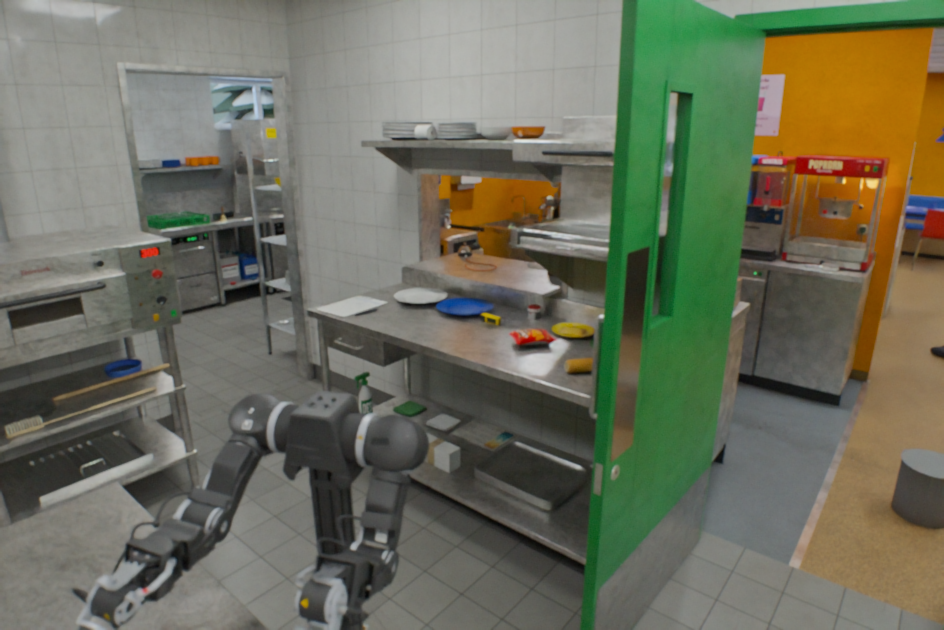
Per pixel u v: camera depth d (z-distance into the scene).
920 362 4.477
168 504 2.826
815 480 2.979
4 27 2.515
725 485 2.958
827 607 2.163
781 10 1.891
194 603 1.076
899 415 3.641
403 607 2.213
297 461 1.129
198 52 3.212
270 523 2.696
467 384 3.285
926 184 8.382
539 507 2.449
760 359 3.986
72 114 2.800
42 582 1.115
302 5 3.448
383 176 3.335
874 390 4.004
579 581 2.337
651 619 2.141
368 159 3.383
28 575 1.132
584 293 2.660
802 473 3.045
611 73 2.336
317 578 0.849
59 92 2.737
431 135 2.735
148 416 3.248
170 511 2.773
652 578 2.148
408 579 2.356
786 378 3.901
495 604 2.226
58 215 2.839
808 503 2.794
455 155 2.959
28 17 2.577
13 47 2.557
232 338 5.132
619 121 1.364
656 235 1.560
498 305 2.934
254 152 6.151
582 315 2.647
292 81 3.675
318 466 1.119
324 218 3.783
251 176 4.331
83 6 2.739
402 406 3.336
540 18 2.478
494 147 2.429
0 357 2.155
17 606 1.053
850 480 2.969
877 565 2.367
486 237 5.306
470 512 2.778
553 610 2.193
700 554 2.473
